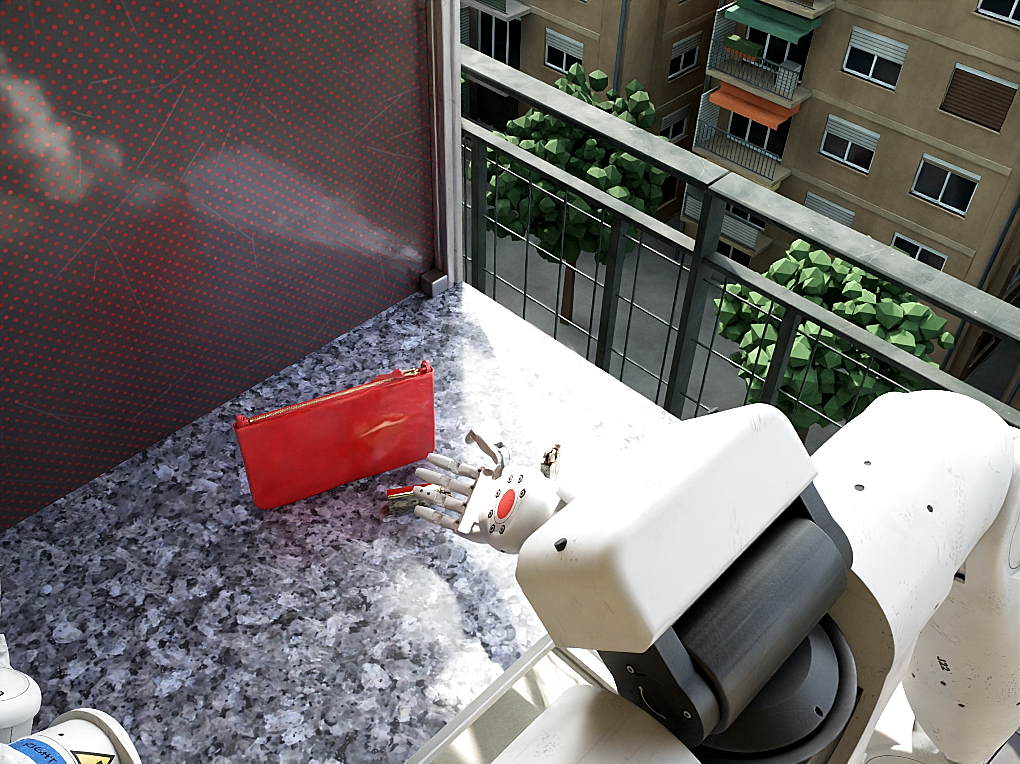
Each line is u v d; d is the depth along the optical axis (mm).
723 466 402
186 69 980
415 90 1228
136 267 1056
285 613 1039
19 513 1109
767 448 416
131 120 964
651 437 466
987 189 27942
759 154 32986
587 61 33655
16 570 1069
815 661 430
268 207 1149
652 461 427
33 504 1117
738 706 386
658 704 394
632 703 399
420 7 1164
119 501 1141
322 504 1146
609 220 29509
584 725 396
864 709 489
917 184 29568
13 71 858
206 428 1229
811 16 27869
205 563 1082
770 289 1213
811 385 24107
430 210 1367
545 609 411
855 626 469
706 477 396
